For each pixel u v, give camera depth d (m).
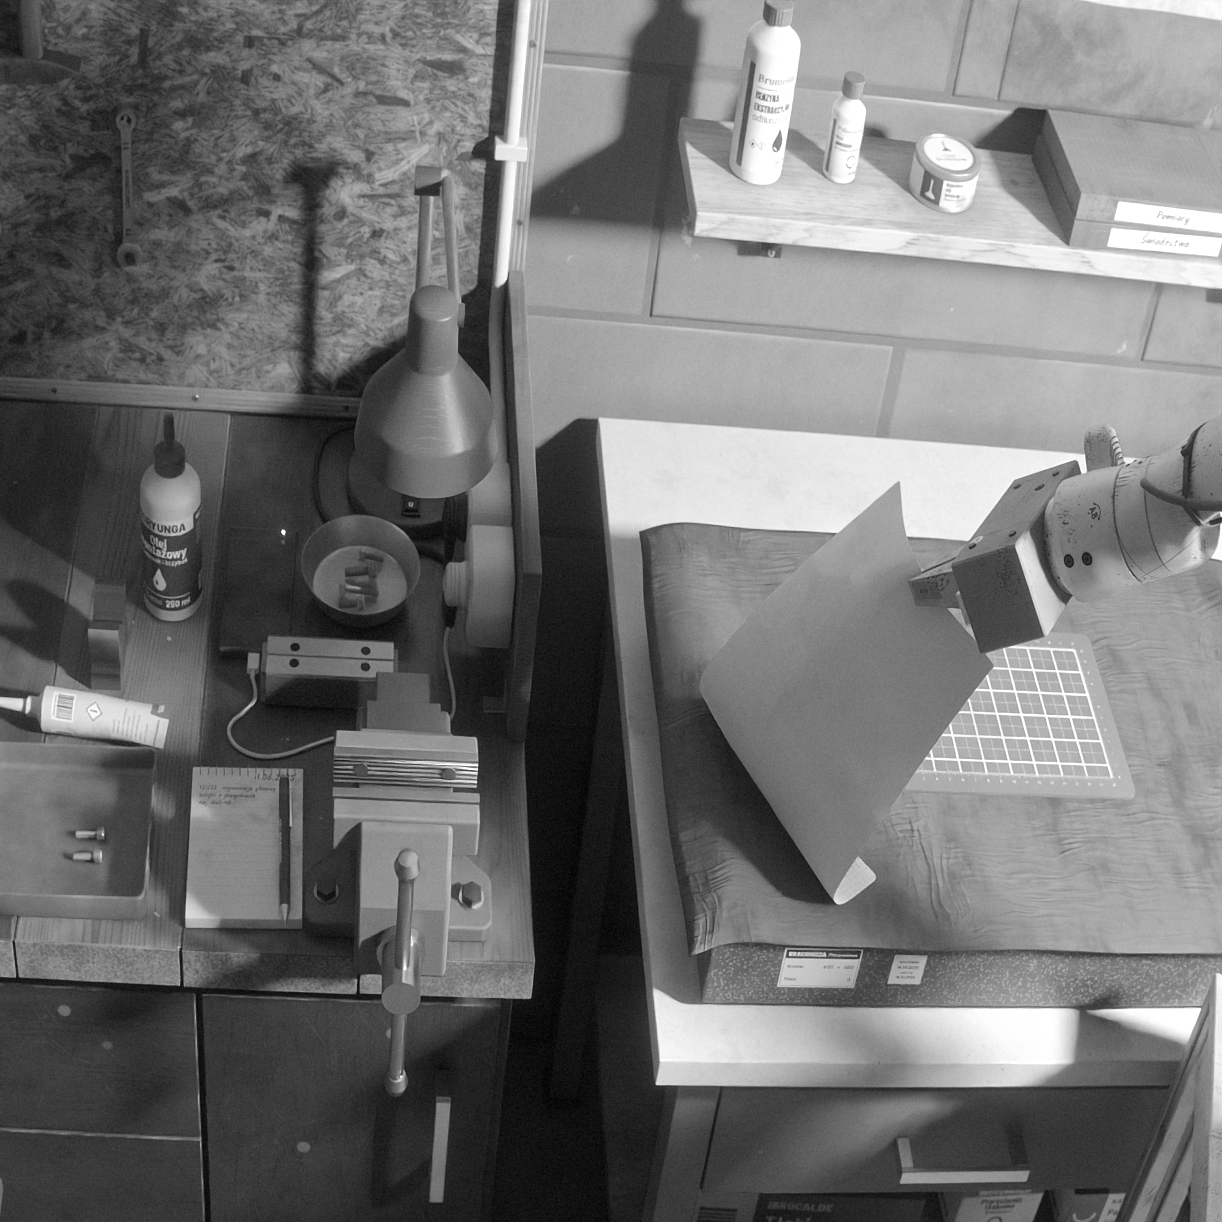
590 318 2.108
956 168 1.897
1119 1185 1.829
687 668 1.768
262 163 1.945
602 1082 2.443
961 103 2.001
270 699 1.826
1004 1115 1.748
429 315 1.568
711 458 2.131
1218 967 1.678
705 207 1.853
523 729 1.839
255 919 1.657
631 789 1.813
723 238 2.065
